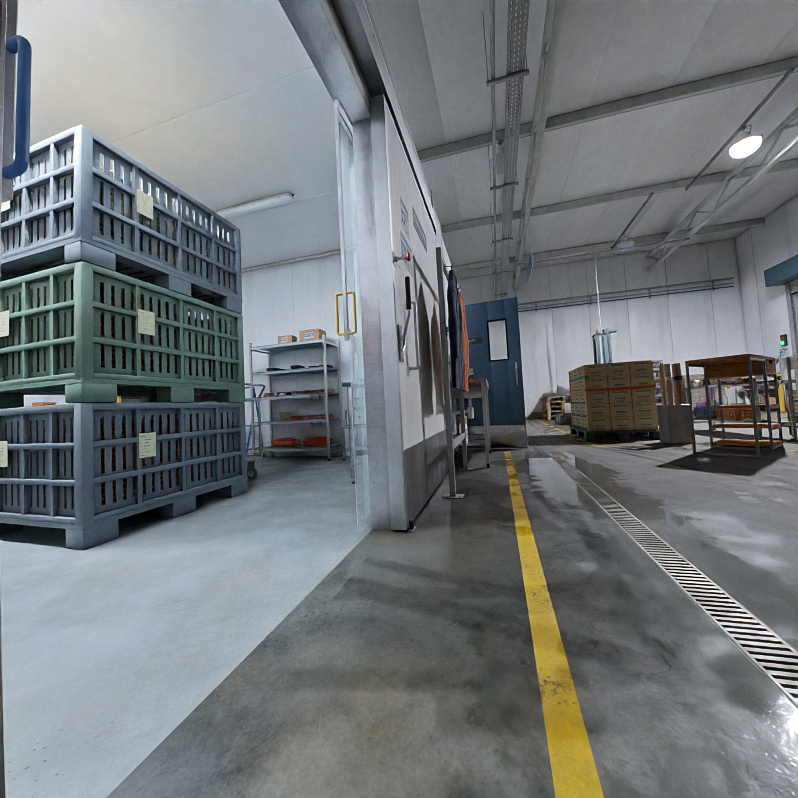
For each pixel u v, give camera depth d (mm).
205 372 2553
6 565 1574
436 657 870
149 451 2082
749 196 8262
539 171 7030
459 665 839
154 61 2195
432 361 2826
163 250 2278
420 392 2303
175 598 1221
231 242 2889
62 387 1953
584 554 1402
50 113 2514
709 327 10612
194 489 2371
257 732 685
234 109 2585
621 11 4127
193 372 2452
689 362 3550
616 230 9697
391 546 1592
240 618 1082
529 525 1766
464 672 816
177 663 892
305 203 3818
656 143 6377
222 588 1278
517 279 11290
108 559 1596
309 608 1120
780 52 4700
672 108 5596
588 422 5074
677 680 755
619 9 4105
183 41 2087
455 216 8577
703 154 6724
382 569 1368
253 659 896
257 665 873
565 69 4850
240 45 2132
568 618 997
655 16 4196
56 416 1839
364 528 1854
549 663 829
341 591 1216
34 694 804
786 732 621
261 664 876
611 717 677
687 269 10820
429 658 868
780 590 1066
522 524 1786
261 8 1939
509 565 1344
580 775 574
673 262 10933
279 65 2273
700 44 4560
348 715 715
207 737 679
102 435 1891
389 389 1803
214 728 698
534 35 4371
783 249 8765
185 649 946
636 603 1049
